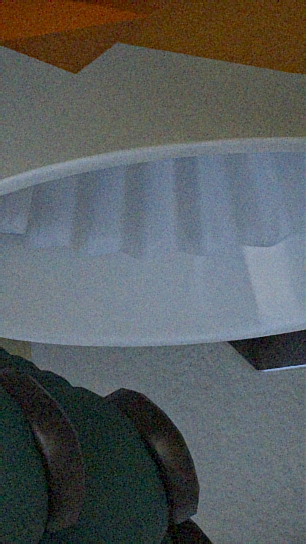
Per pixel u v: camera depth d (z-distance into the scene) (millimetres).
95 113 157
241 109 154
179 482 71
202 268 250
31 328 237
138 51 162
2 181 159
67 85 163
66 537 66
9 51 175
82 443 68
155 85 158
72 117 158
